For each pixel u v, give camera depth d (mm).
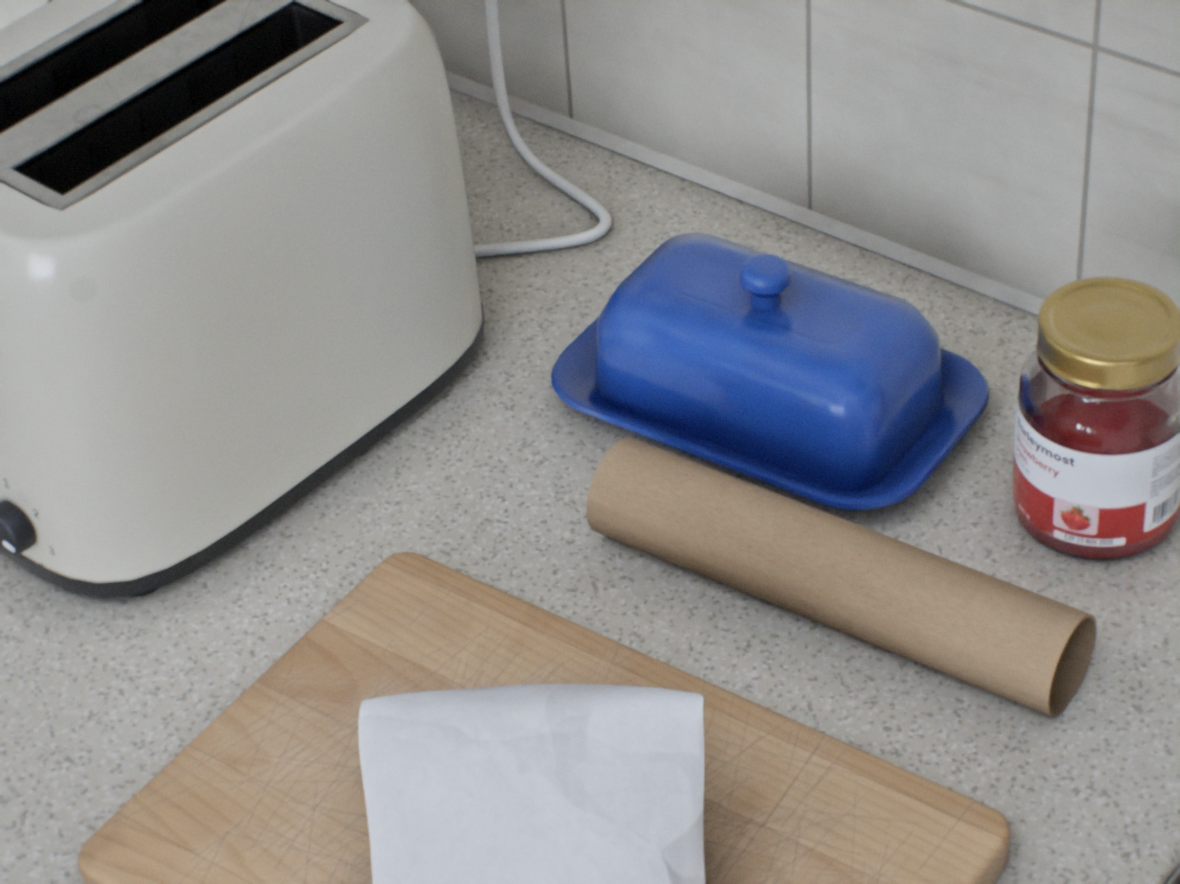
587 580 1176
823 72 1306
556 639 1121
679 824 972
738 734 1074
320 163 1143
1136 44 1179
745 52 1331
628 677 1101
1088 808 1061
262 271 1139
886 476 1207
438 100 1197
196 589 1186
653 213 1381
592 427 1255
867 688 1117
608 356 1238
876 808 1040
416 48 1178
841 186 1341
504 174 1415
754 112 1350
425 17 1468
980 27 1229
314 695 1104
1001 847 1024
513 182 1409
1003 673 1084
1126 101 1200
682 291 1229
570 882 962
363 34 1176
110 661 1154
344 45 1170
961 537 1183
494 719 980
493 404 1271
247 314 1141
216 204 1107
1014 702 1106
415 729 981
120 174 1103
